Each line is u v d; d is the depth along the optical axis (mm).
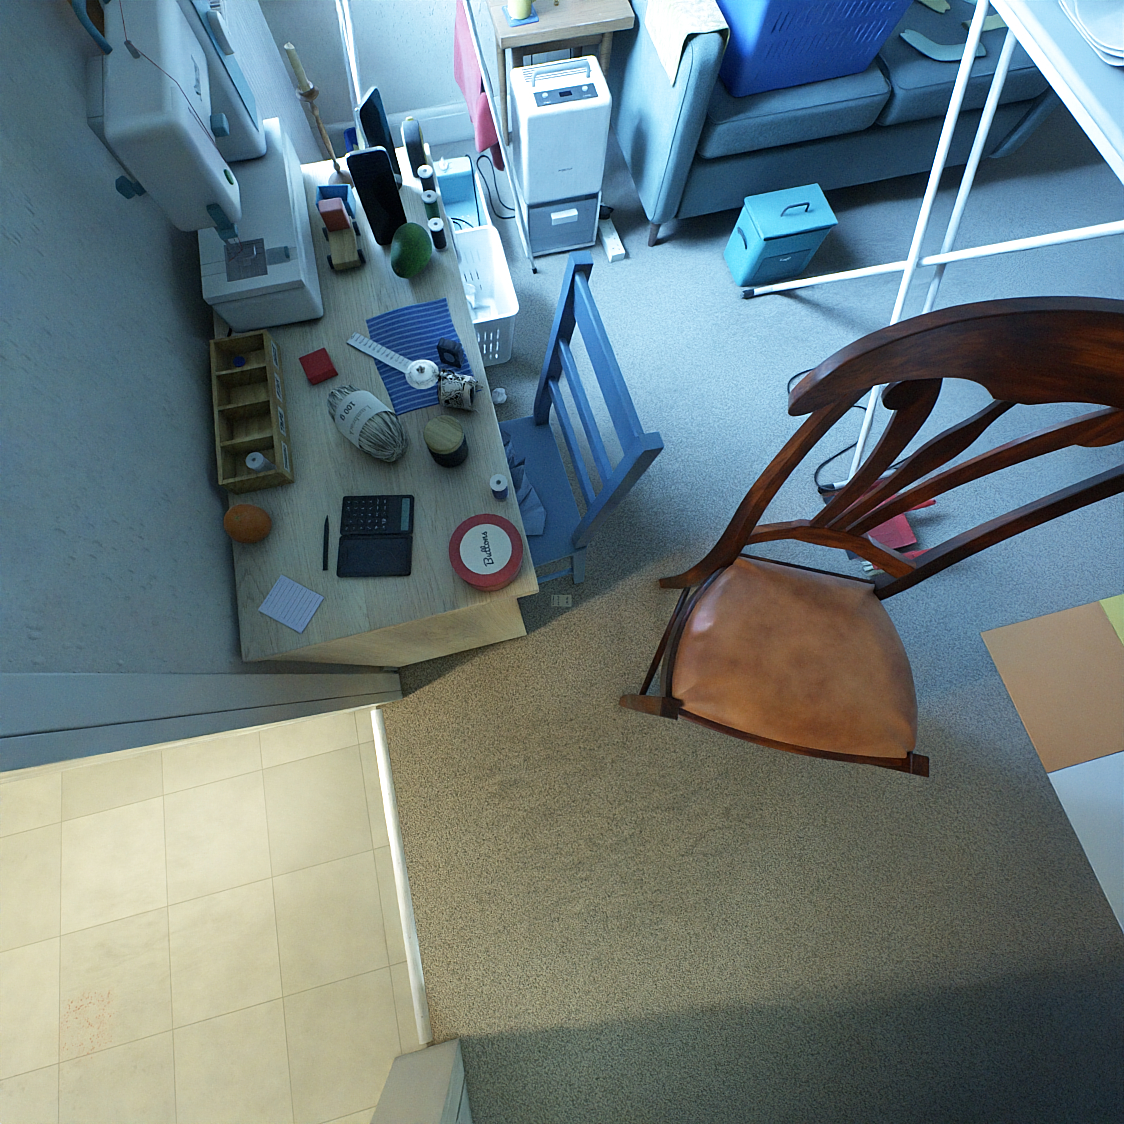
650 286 1707
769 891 1222
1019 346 490
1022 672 1362
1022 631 1392
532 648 1376
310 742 1307
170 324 685
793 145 1485
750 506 813
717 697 866
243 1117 1098
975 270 1734
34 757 360
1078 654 1376
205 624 607
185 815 1259
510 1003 1157
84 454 485
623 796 1277
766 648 876
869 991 1168
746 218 1564
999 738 1321
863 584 941
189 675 540
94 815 1257
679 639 939
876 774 1295
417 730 1317
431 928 1197
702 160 1466
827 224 1521
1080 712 1335
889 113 1442
